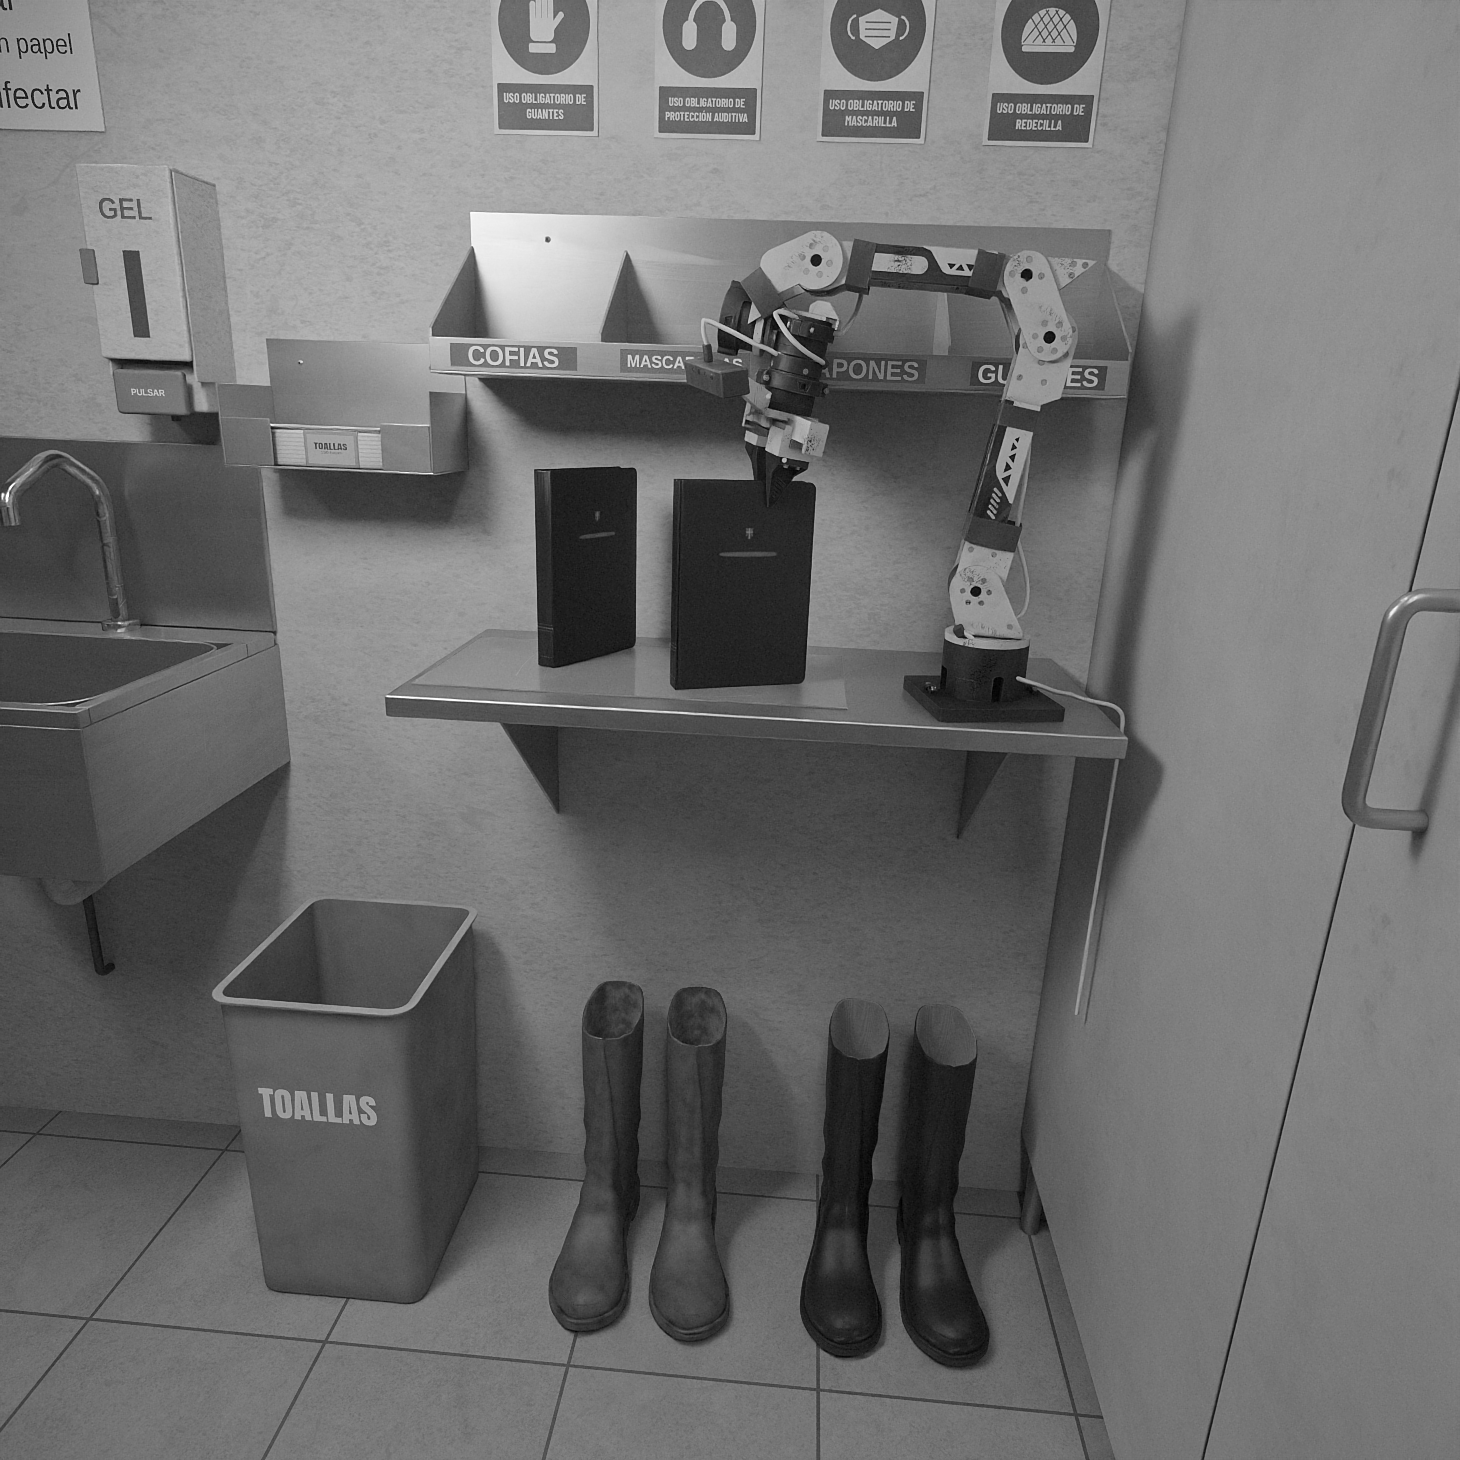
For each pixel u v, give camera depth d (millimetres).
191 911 1622
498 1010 1635
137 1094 1739
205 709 1302
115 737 1133
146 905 1625
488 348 1168
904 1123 1641
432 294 1317
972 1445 1248
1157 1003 1067
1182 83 1155
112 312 1252
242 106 1267
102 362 1374
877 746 1454
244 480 1396
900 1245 1524
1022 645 1101
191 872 1601
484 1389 1295
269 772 1469
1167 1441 975
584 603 1254
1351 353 754
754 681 1185
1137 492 1230
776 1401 1294
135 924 1638
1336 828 737
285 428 1271
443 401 1270
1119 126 1203
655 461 1359
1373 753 621
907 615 1395
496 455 1372
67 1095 1751
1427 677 640
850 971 1566
